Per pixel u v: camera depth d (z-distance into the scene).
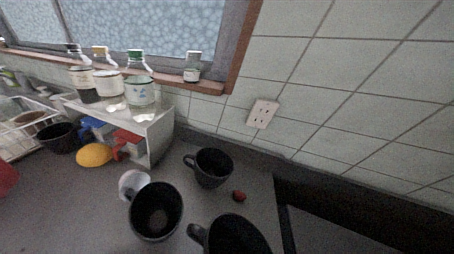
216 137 0.403
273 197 0.319
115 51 0.518
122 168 0.372
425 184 0.254
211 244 0.234
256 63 0.275
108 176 0.349
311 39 0.223
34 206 0.282
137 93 0.283
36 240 0.236
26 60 0.759
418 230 0.289
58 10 0.529
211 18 0.330
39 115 0.457
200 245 0.217
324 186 0.334
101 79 0.313
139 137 0.368
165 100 0.441
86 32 0.541
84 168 0.367
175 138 0.493
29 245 0.230
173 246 0.236
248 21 0.245
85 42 0.574
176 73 0.427
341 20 0.199
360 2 0.184
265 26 0.239
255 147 0.370
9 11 0.771
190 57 0.312
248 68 0.286
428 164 0.238
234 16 0.296
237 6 0.285
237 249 0.229
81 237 0.242
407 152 0.242
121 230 0.253
